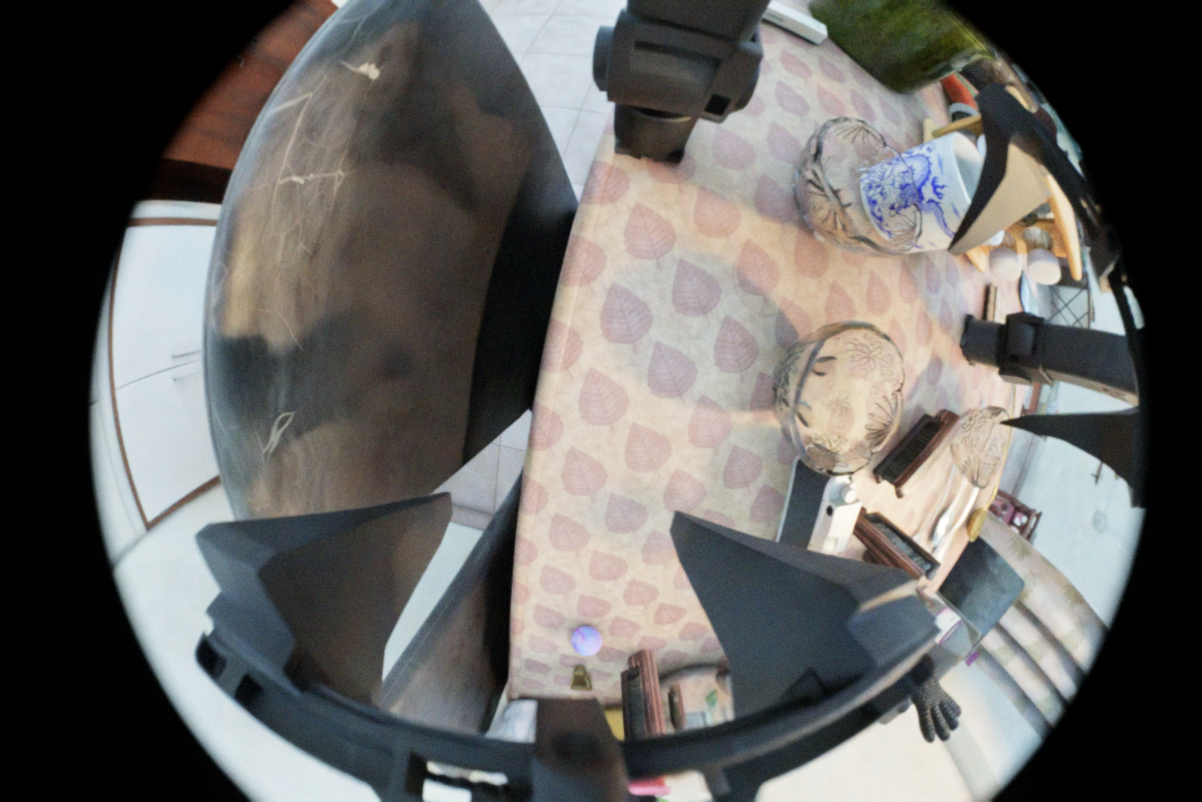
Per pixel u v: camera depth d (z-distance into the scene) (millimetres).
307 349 101
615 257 214
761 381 247
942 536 331
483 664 353
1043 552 863
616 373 240
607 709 393
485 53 95
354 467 153
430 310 191
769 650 59
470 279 227
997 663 278
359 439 154
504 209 229
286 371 92
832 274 221
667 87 89
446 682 236
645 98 99
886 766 257
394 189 112
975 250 189
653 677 306
